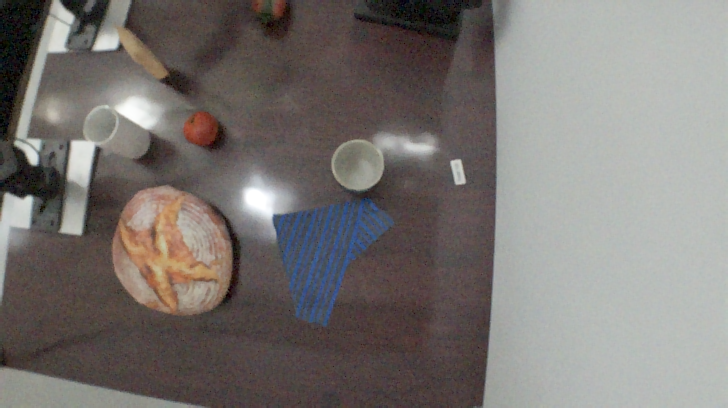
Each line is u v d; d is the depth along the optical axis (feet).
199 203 2.151
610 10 1.163
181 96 2.416
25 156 1.933
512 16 2.149
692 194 0.810
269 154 2.367
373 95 2.429
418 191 2.346
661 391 0.830
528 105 1.908
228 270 2.145
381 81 2.444
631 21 1.051
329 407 2.156
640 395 0.903
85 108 2.399
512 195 2.078
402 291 2.261
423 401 2.168
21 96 5.272
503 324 2.029
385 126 2.401
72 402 1.862
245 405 2.148
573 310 1.335
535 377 1.561
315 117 2.404
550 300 1.529
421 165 2.369
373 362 2.199
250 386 2.166
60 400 1.855
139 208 2.030
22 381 1.991
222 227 2.165
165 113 2.398
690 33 0.811
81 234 2.243
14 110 5.237
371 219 2.290
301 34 2.486
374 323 2.232
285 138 2.382
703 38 0.771
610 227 1.159
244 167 2.353
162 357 2.178
